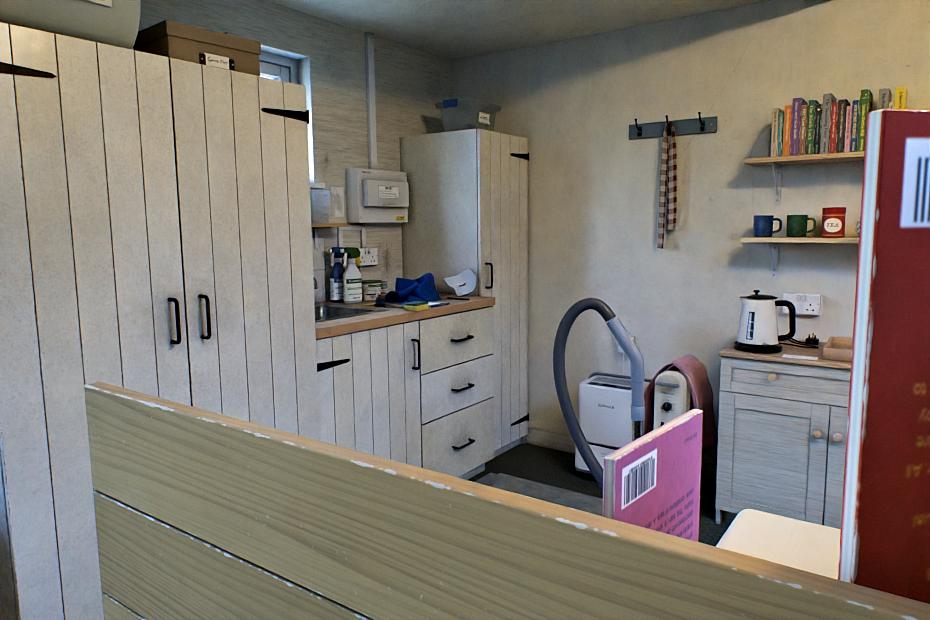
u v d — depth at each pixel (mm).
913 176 320
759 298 2590
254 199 2026
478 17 3007
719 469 2698
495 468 3393
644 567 337
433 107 3688
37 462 1576
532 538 376
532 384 3721
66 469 1630
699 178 3066
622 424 3048
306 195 2190
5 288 1499
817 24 2723
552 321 3602
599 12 2953
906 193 320
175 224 1822
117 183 1687
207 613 591
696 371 2898
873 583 345
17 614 1578
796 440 2521
